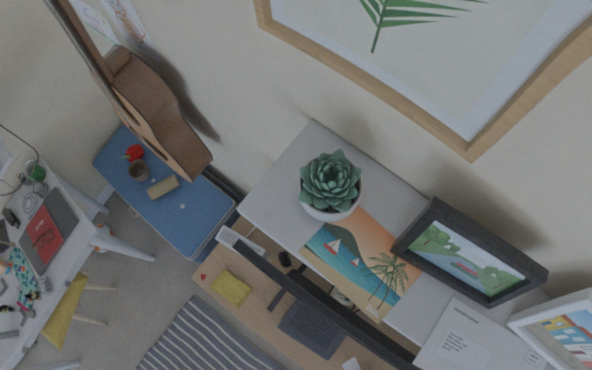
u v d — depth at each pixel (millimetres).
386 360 750
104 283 1877
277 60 474
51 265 1173
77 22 536
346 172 435
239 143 990
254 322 1370
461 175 403
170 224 1556
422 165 450
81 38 574
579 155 234
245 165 1176
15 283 1150
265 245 1461
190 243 1531
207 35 542
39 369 1352
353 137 519
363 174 524
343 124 506
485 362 430
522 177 319
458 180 416
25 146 1228
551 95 216
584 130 213
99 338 1775
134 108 744
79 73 1298
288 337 1348
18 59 973
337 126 524
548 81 185
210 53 598
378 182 519
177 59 738
